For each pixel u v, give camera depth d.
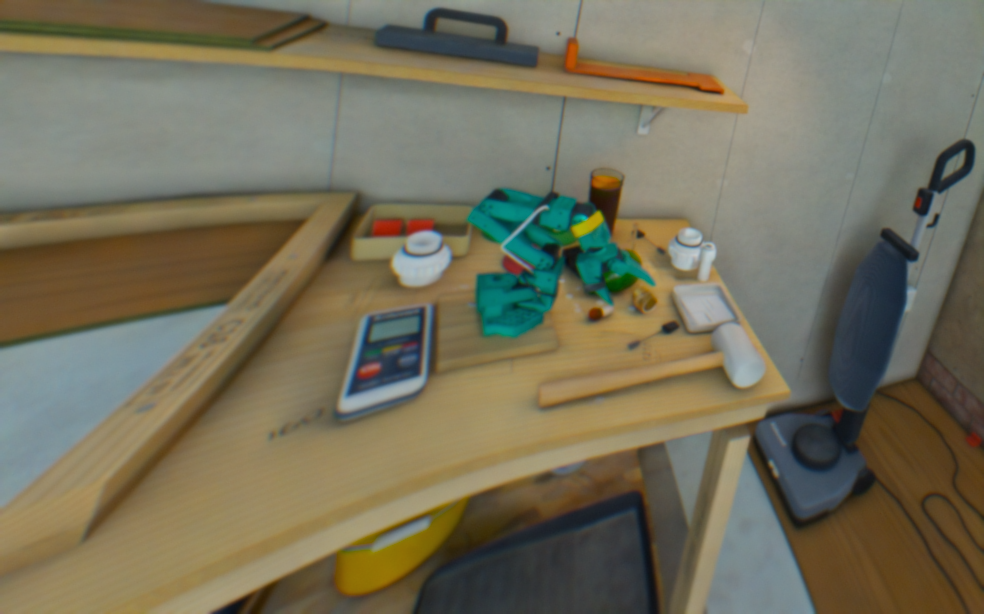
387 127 0.885
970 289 1.814
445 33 0.845
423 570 0.889
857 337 1.331
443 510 0.851
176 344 0.584
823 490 1.275
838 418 1.513
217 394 0.552
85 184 0.731
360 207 0.888
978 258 1.811
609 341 0.774
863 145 1.509
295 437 0.528
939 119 1.645
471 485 0.566
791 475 1.299
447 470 0.523
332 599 0.852
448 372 0.629
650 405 0.675
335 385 0.581
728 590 1.067
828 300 1.589
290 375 0.584
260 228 0.756
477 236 0.924
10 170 0.704
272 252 0.716
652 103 0.936
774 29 1.277
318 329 0.644
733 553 1.137
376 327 0.632
